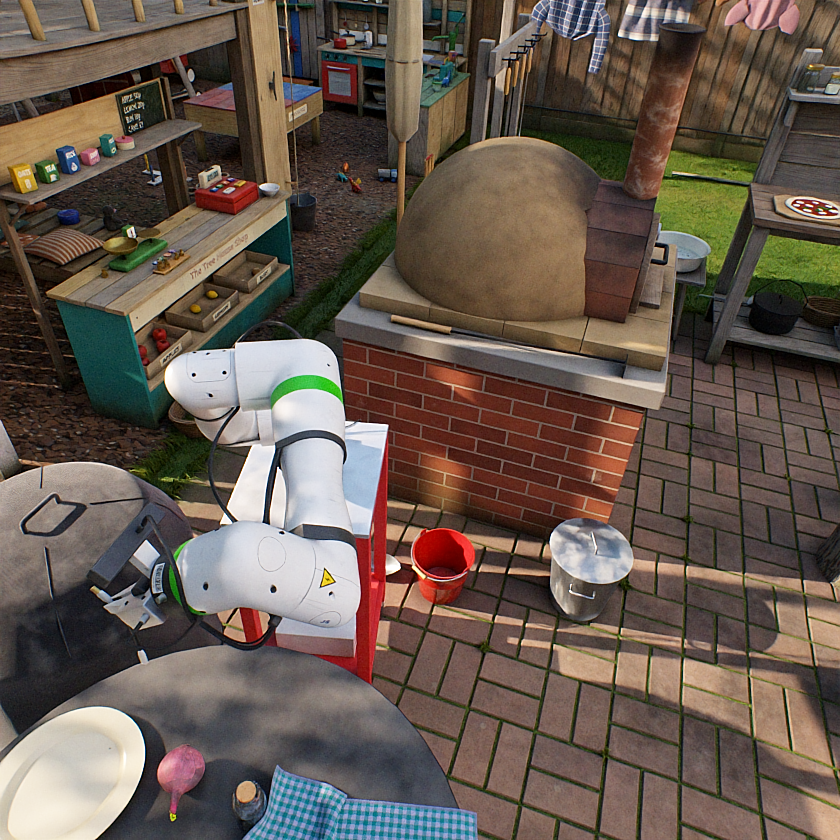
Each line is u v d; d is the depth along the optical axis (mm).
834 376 3785
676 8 5172
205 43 3405
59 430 3091
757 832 1939
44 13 2911
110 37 2785
